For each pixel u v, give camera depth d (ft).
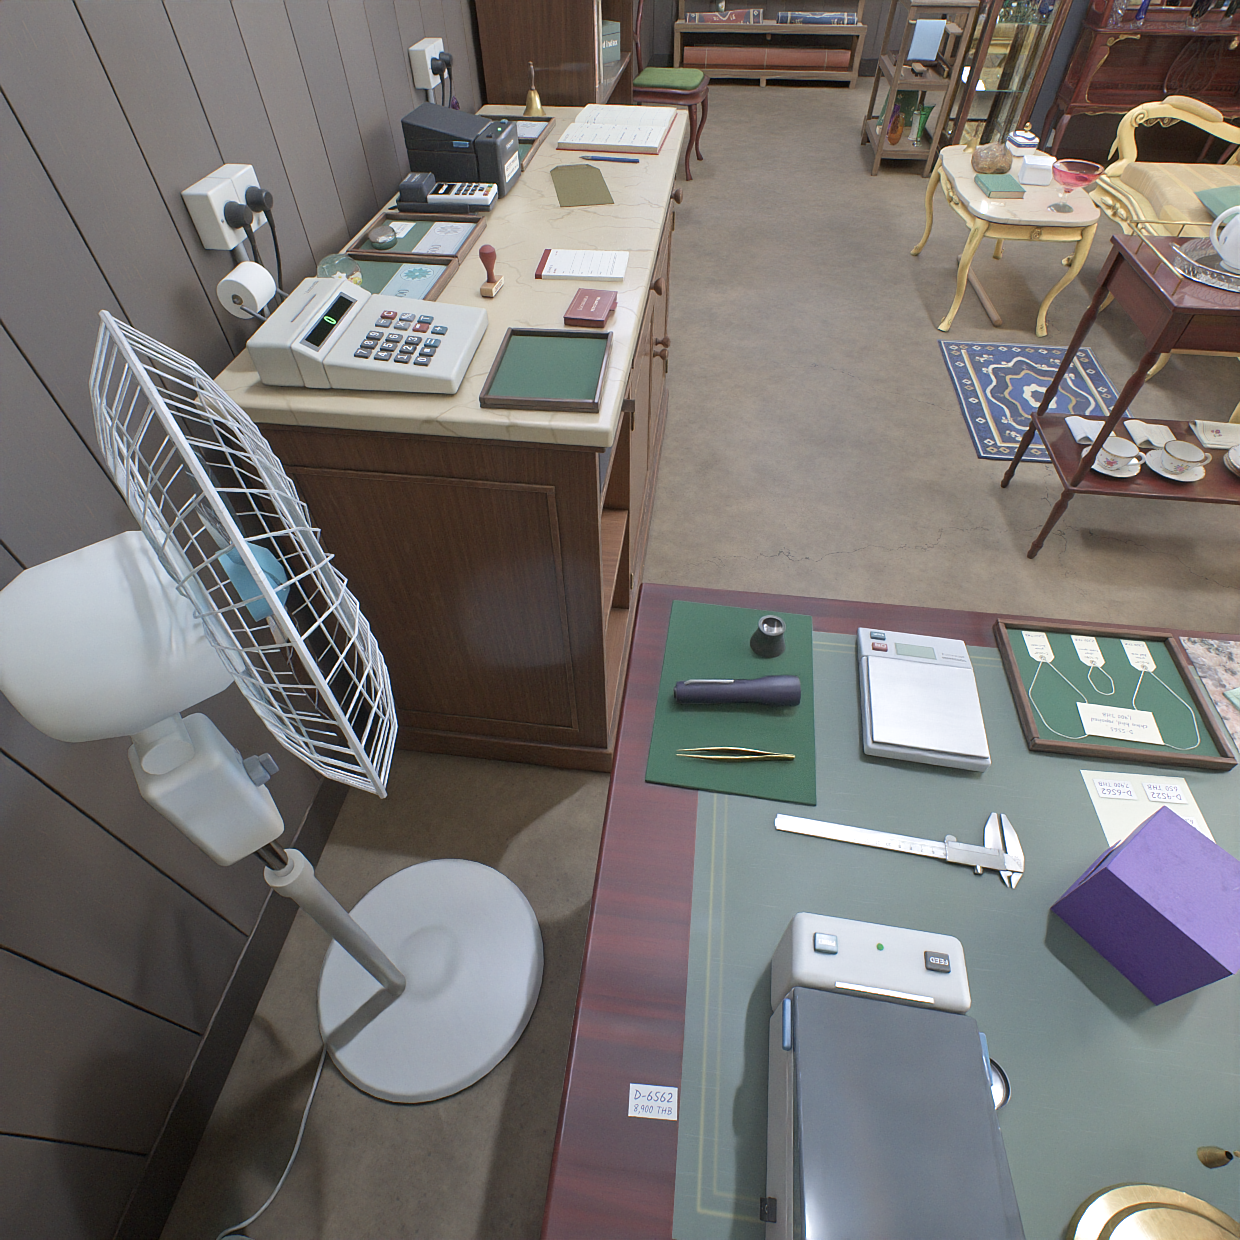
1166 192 8.880
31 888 2.548
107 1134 3.025
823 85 18.631
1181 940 1.682
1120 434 6.396
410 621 4.058
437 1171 3.570
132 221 2.720
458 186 4.375
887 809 2.212
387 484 3.284
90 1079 2.903
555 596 3.731
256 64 3.346
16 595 1.511
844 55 17.963
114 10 2.557
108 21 2.537
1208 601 6.165
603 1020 1.824
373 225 4.148
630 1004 1.849
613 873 2.081
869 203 12.751
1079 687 2.495
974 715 2.337
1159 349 4.931
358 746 1.476
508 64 6.144
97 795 2.805
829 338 9.382
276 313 3.046
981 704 2.475
